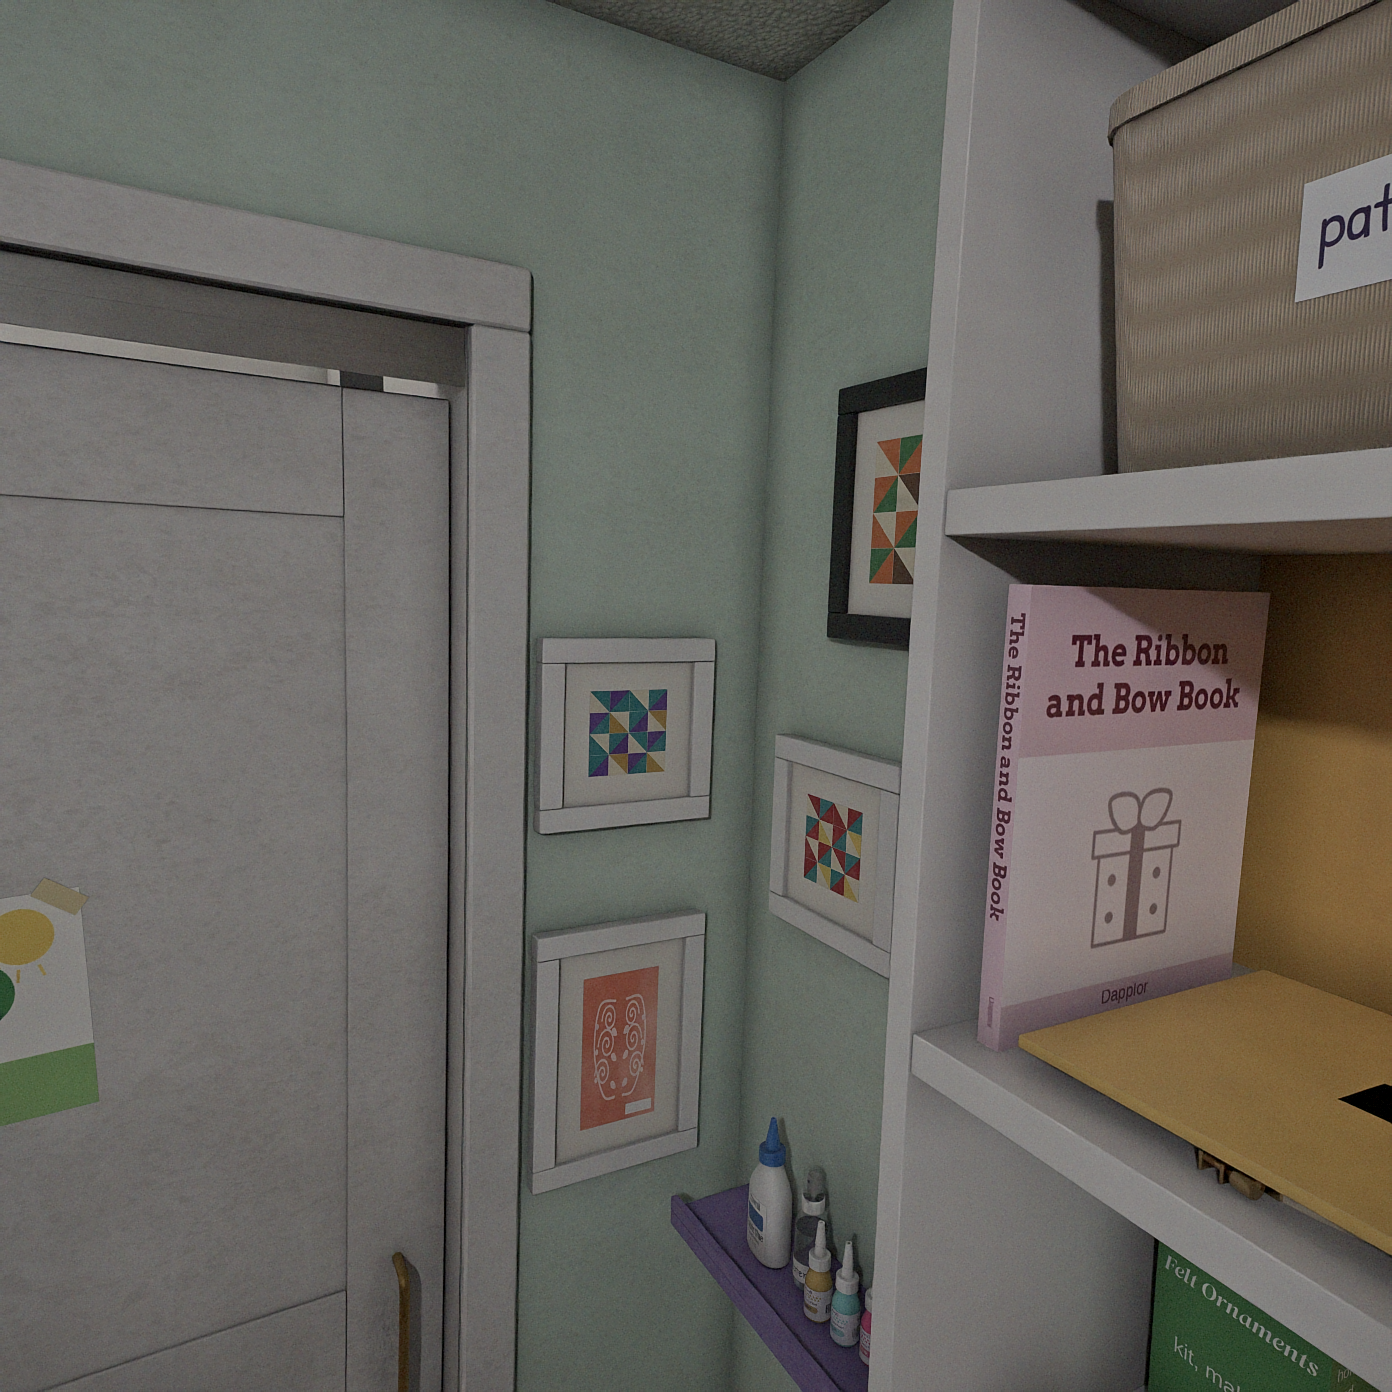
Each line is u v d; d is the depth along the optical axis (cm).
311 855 95.5
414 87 86.8
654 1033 109.5
